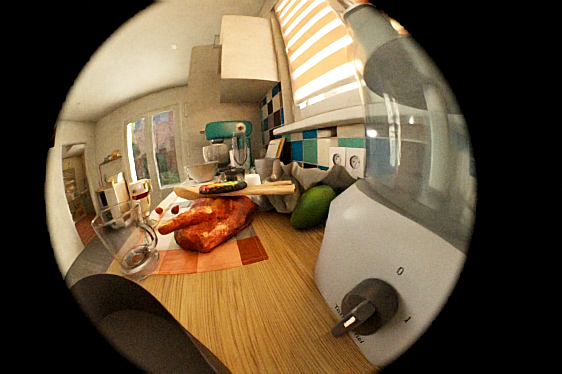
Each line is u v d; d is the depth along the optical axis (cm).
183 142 210.9
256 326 8.0
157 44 48.7
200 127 89.1
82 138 72.4
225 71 50.2
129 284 5.8
